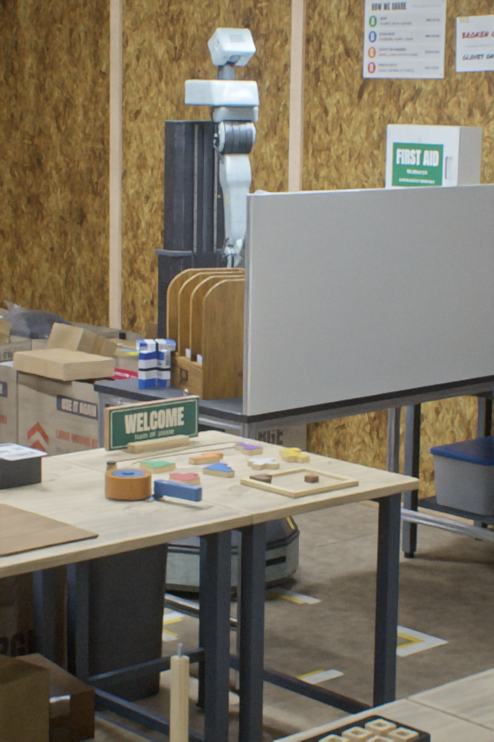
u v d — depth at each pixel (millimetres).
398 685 4943
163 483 3879
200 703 4743
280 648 5252
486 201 5274
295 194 4686
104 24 8068
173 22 7705
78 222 8367
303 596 5789
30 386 6935
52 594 4308
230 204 5627
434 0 6571
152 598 4757
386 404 5102
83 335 7219
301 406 4811
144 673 4562
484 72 6432
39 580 4289
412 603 5734
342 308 4878
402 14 6697
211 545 3786
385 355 5035
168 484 3870
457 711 2602
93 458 4321
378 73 6820
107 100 8108
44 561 3412
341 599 5766
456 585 5951
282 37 7203
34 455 3987
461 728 2533
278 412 4757
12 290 8836
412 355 5121
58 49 8349
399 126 6590
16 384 7006
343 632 5417
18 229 8744
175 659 2048
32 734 3741
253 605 3867
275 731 4574
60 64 8349
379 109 6840
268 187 7356
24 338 7819
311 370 4821
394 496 4142
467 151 6424
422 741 2436
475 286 5290
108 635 4671
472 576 6065
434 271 5143
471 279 5272
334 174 7059
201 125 5756
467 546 6463
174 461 4302
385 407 5090
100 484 4041
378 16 6790
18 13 8561
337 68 6987
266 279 4649
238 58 5607
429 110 6648
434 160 6476
